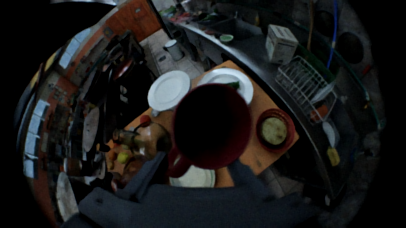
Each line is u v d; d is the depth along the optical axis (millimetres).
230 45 681
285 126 366
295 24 404
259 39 647
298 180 576
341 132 324
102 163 622
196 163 89
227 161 98
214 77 483
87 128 814
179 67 2045
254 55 592
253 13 669
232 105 123
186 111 177
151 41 3183
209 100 163
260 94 489
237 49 648
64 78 2221
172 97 448
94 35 2230
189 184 384
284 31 371
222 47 687
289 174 688
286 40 354
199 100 184
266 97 475
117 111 1144
